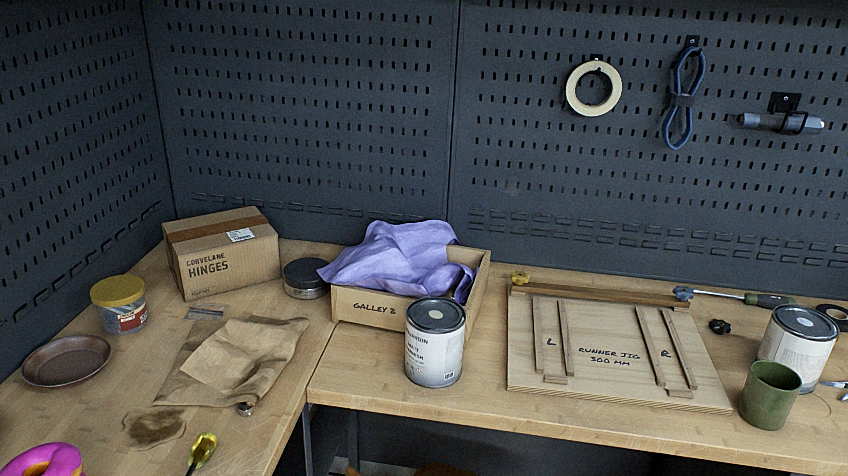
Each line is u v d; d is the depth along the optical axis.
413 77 1.372
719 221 1.416
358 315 1.281
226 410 1.074
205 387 1.110
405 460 2.026
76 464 0.827
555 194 1.448
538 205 1.467
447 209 1.598
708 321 1.366
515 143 1.406
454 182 1.474
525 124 1.463
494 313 1.362
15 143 1.082
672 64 1.351
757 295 1.422
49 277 1.200
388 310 1.254
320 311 1.343
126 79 1.371
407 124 1.425
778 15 1.204
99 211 1.327
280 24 1.364
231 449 0.999
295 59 1.395
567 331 1.267
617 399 1.121
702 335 1.319
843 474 1.029
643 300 1.360
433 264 1.424
